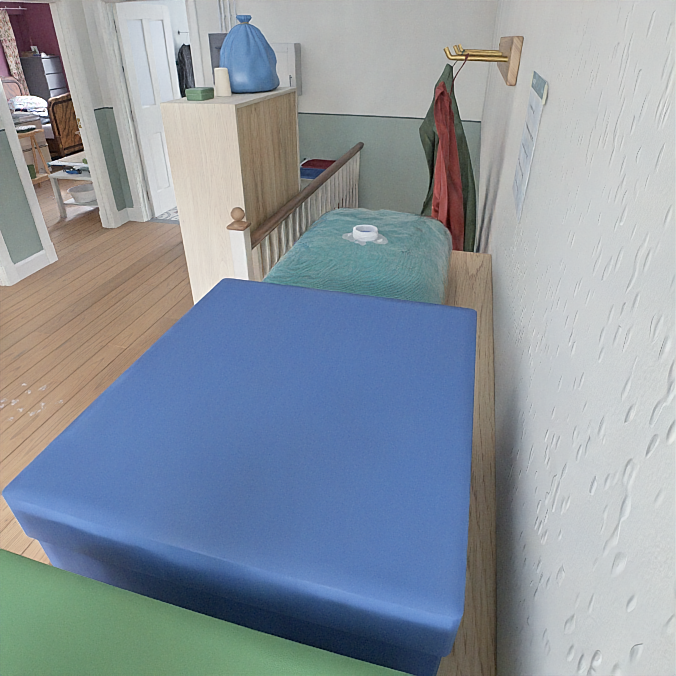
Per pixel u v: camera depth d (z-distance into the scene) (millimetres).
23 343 3124
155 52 4787
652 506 136
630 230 187
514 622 279
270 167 2433
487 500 418
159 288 3802
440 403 317
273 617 248
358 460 275
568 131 334
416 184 4207
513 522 331
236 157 2073
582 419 215
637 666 128
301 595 221
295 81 3867
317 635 246
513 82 838
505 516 364
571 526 206
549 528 240
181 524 238
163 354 363
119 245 4569
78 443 284
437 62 3664
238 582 230
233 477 264
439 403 317
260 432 294
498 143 1137
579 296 250
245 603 240
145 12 4524
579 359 233
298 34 3807
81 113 4359
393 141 4064
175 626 196
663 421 138
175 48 5501
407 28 3592
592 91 277
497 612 334
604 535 168
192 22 3940
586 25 314
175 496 252
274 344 376
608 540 164
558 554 218
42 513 248
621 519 156
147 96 4795
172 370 346
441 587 211
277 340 381
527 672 234
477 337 642
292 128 2649
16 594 205
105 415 305
